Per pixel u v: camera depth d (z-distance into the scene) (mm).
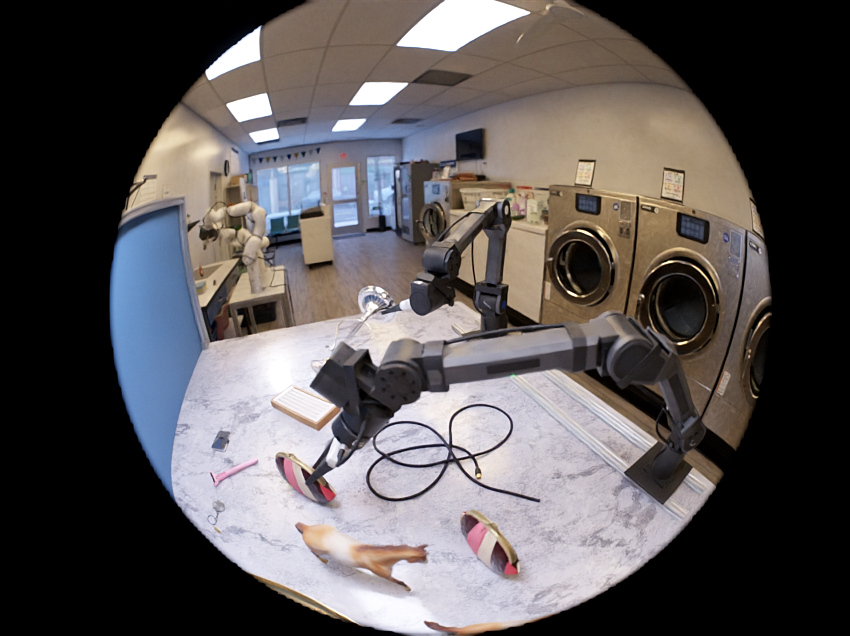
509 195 3486
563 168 3700
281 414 722
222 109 2601
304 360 975
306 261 5550
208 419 655
